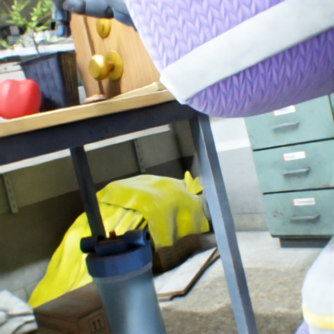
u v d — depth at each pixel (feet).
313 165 7.191
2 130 2.426
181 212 8.025
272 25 1.064
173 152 10.556
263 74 1.145
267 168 7.796
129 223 7.763
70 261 7.865
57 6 2.385
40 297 7.761
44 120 2.576
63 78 3.024
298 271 6.850
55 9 2.450
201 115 3.364
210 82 1.187
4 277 8.012
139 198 7.803
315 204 7.312
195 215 8.126
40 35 7.464
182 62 1.199
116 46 3.448
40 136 2.619
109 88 3.606
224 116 1.330
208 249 8.694
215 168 3.401
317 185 7.217
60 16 2.449
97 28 3.493
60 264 7.929
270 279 6.824
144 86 3.339
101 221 4.591
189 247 8.872
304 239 7.782
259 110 1.297
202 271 7.851
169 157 10.474
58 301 4.042
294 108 7.204
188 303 6.693
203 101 1.256
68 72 3.097
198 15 1.139
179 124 10.485
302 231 7.583
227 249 3.427
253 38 1.093
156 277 8.220
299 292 6.107
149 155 10.146
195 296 6.896
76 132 2.760
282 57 1.104
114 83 3.553
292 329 5.167
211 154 3.389
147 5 1.211
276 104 1.274
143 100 3.000
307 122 7.103
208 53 1.151
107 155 9.510
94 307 3.691
